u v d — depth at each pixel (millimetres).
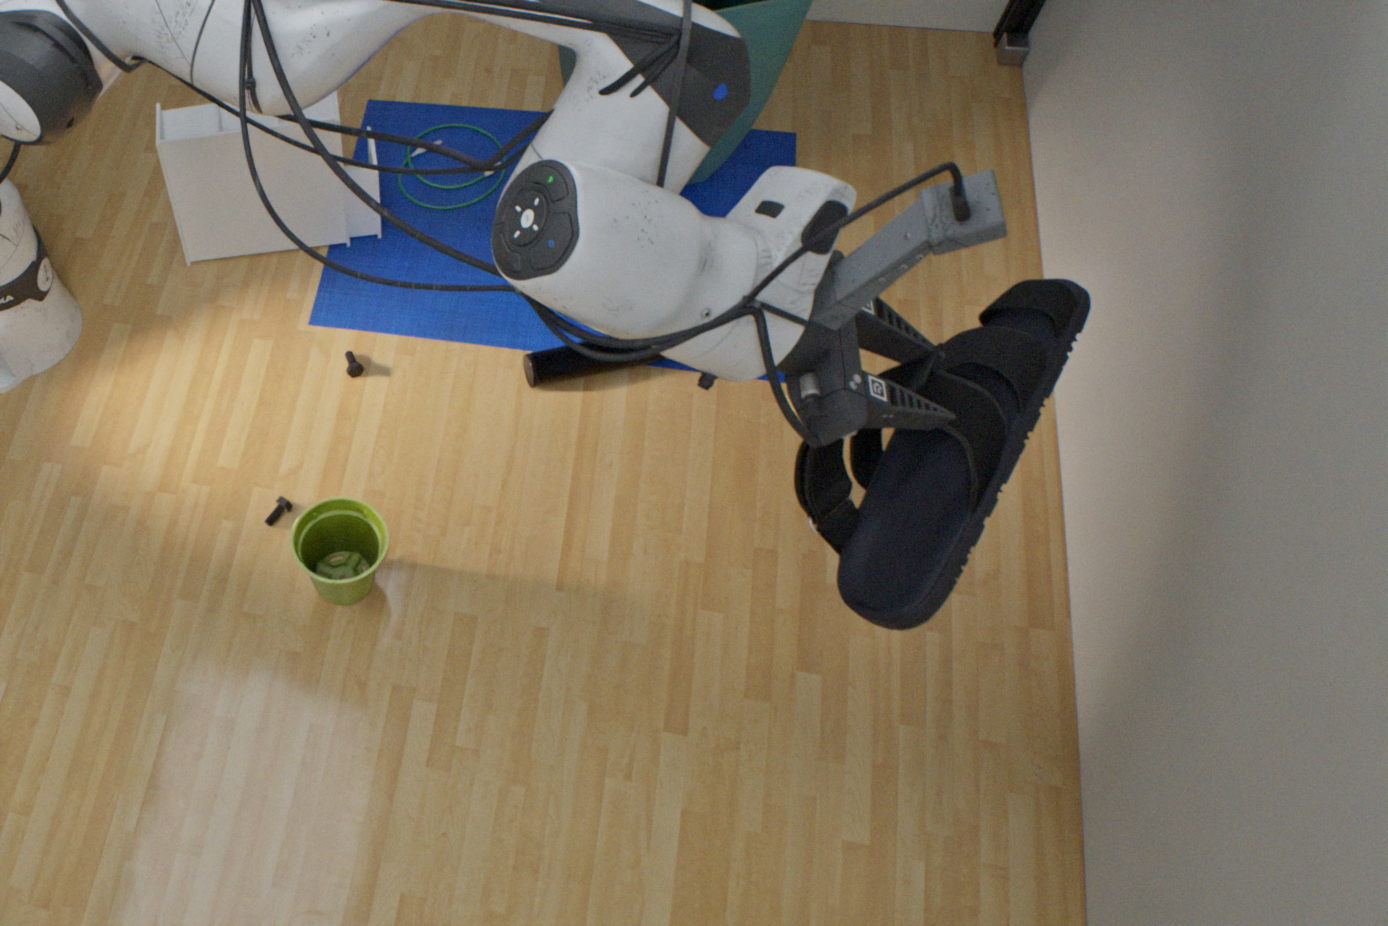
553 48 1466
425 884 1020
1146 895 832
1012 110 1302
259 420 1275
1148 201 990
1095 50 1135
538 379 1210
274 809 1075
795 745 1018
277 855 1055
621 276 615
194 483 1252
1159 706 859
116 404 1318
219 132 1216
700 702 1051
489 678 1097
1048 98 1239
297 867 1046
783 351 654
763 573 1097
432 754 1073
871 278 623
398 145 1428
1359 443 685
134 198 1462
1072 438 1075
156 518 1240
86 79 770
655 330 645
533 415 1220
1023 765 974
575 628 1105
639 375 1221
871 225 1260
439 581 1152
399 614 1143
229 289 1367
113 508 1255
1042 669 1008
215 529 1222
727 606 1089
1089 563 1006
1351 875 634
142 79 1565
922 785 982
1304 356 749
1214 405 848
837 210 631
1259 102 840
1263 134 830
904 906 941
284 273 1365
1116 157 1062
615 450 1185
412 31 1523
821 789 997
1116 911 868
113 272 1410
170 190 1282
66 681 1170
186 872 1061
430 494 1198
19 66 755
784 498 1129
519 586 1135
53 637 1196
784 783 1005
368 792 1067
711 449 1167
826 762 1006
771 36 1100
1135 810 868
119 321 1373
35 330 1314
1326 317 732
